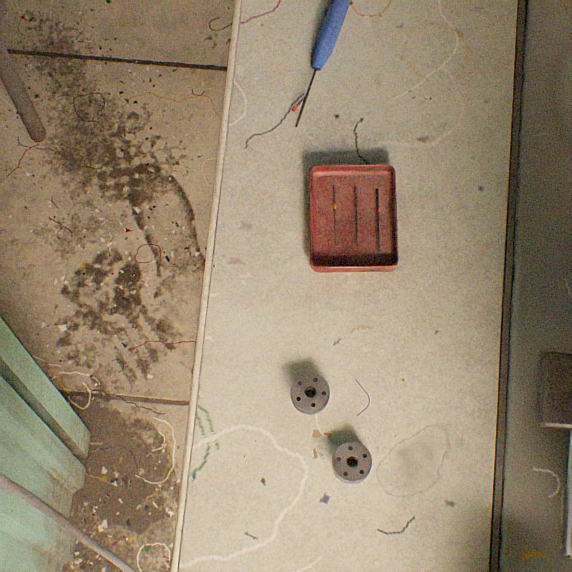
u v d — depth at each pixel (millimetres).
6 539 1186
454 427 741
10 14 1655
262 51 804
